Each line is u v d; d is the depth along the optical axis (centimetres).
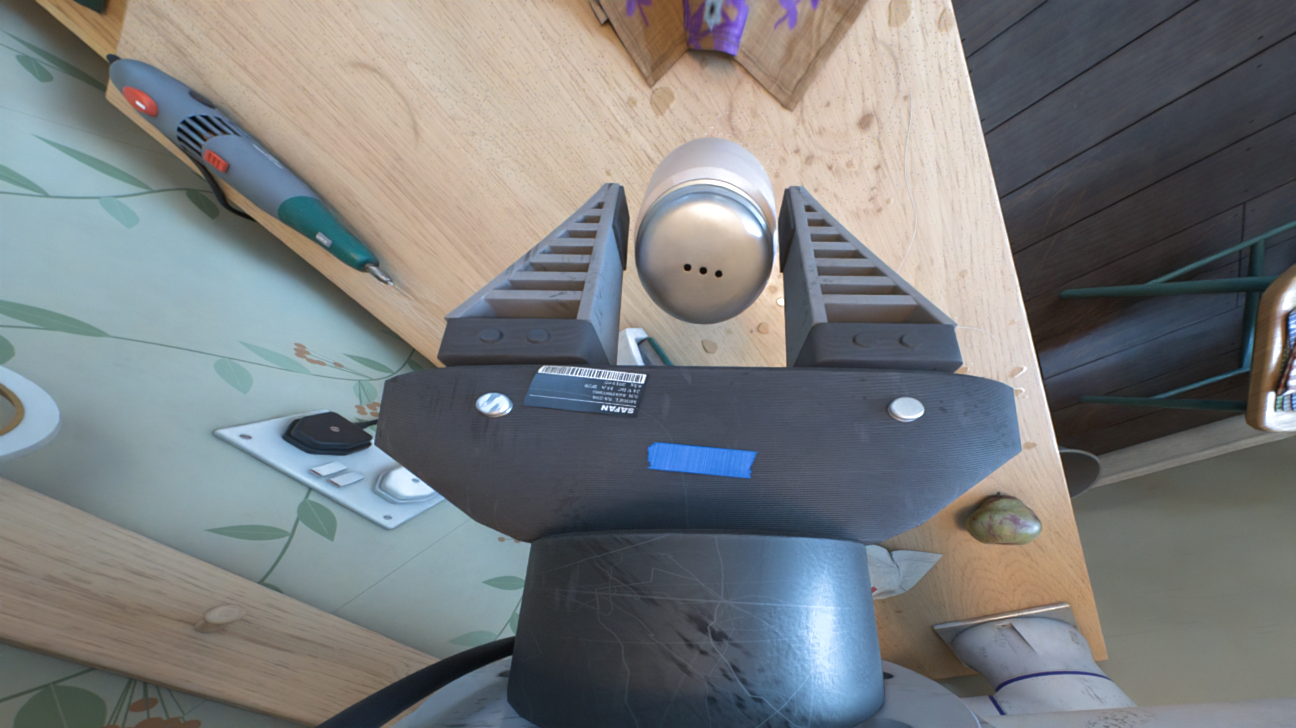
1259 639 65.0
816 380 6.2
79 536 19.4
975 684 80.9
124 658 18.5
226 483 26.2
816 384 6.2
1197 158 72.4
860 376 6.3
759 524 5.4
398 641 29.2
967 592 60.1
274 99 28.1
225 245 35.1
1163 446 108.2
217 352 30.0
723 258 9.4
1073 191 77.3
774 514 5.4
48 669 17.7
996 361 35.7
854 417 6.0
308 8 24.9
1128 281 86.6
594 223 8.7
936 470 5.8
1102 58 65.5
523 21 24.3
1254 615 68.1
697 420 5.9
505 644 6.0
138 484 23.0
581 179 29.5
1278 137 69.6
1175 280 85.6
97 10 28.5
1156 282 73.7
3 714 16.4
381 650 26.8
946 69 23.9
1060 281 87.9
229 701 20.5
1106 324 92.9
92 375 23.9
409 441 6.0
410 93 27.2
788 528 5.5
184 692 20.1
